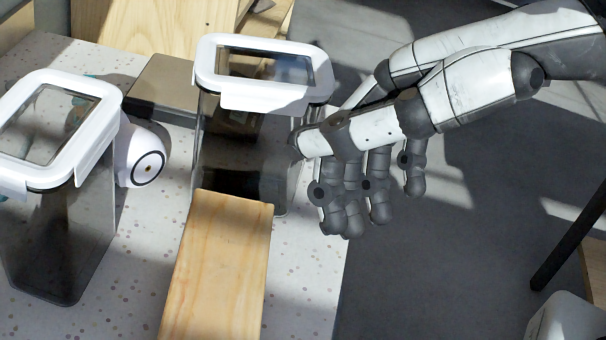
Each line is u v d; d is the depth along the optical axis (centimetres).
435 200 218.3
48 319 53.5
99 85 51.3
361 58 289.1
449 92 31.4
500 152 252.7
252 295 51.0
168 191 70.6
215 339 46.8
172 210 68.4
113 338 53.9
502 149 254.9
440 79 31.7
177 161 74.9
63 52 88.4
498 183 235.0
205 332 47.0
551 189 240.2
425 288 184.1
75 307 55.4
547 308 55.8
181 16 102.0
